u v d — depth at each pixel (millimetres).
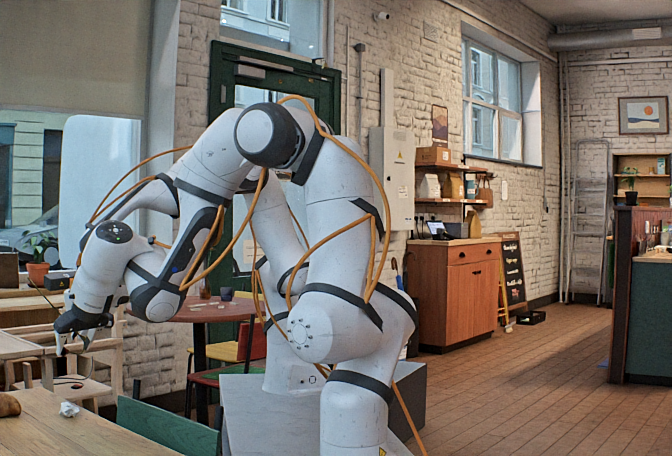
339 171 1048
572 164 8644
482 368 5071
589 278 8436
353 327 994
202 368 3132
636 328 4351
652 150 7947
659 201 7894
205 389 3144
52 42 3351
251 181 1716
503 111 7898
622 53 8124
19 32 3173
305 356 990
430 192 5656
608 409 3823
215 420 1391
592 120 8449
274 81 4446
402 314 1090
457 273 5658
